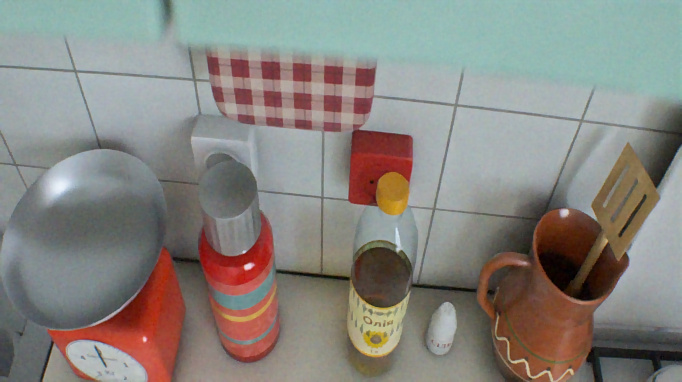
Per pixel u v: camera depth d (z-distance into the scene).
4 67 0.620
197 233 0.803
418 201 0.719
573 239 0.678
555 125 0.616
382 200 0.556
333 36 0.177
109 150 0.665
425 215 0.736
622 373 0.805
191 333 0.786
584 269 0.669
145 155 0.703
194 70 0.606
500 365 0.746
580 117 0.604
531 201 0.702
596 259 0.654
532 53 0.174
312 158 0.683
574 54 0.173
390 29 0.173
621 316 0.773
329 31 0.176
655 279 0.708
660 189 0.601
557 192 0.687
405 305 0.666
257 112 0.559
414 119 0.629
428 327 0.775
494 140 0.639
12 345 0.804
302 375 0.762
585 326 0.652
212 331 0.790
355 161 0.635
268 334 0.741
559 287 0.766
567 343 0.651
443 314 0.738
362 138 0.639
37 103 0.656
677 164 0.570
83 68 0.614
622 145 0.625
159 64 0.604
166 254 0.702
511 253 0.637
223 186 0.601
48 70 0.619
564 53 0.173
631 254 0.677
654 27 0.163
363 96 0.536
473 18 0.168
